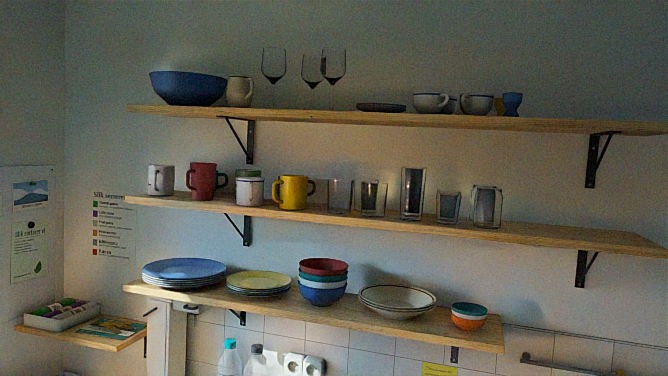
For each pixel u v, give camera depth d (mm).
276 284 1487
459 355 1449
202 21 1636
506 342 1406
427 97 1224
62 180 1847
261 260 1632
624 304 1319
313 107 1541
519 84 1359
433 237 1458
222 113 1360
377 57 1471
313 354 1588
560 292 1364
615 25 1280
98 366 1868
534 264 1380
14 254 1661
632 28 1269
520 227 1267
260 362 1648
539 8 1331
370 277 1524
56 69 1782
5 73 1593
